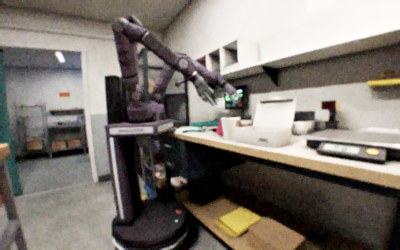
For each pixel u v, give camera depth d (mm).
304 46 997
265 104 812
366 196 807
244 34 1416
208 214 1257
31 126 4023
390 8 631
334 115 834
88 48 2241
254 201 1402
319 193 1026
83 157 4023
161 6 2114
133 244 931
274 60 965
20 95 3827
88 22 2200
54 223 1430
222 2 1586
